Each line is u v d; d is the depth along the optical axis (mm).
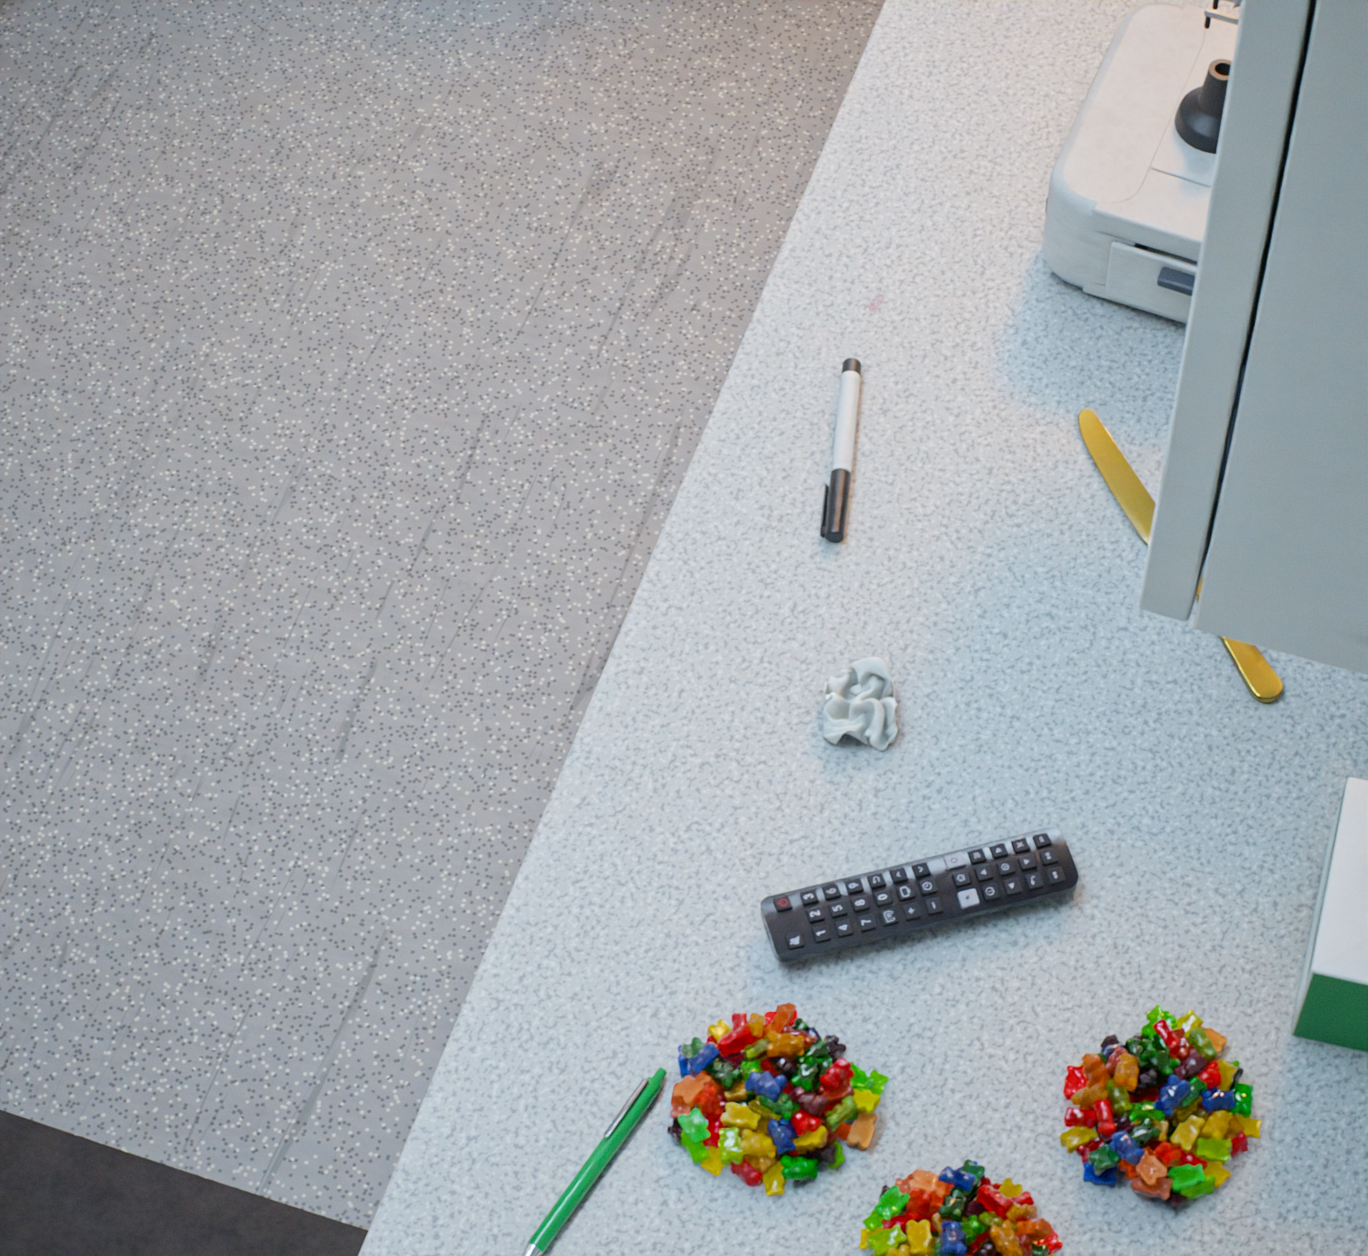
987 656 1857
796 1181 1662
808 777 1811
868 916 1735
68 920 2794
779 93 3351
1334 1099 1691
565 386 3128
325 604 2984
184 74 3381
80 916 2796
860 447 1944
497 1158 1679
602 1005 1730
